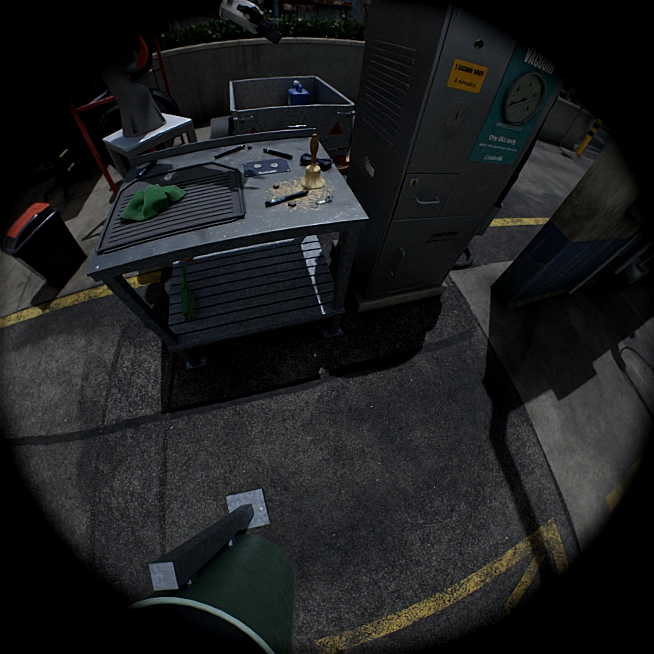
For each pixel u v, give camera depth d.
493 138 0.662
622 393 1.238
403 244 1.045
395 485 0.988
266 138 0.919
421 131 0.613
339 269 0.896
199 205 0.665
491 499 0.953
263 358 1.250
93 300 1.348
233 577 0.395
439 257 1.206
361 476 1.000
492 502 0.945
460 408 1.176
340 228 0.693
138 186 0.725
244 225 0.636
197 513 0.872
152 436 1.007
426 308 1.473
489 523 0.897
